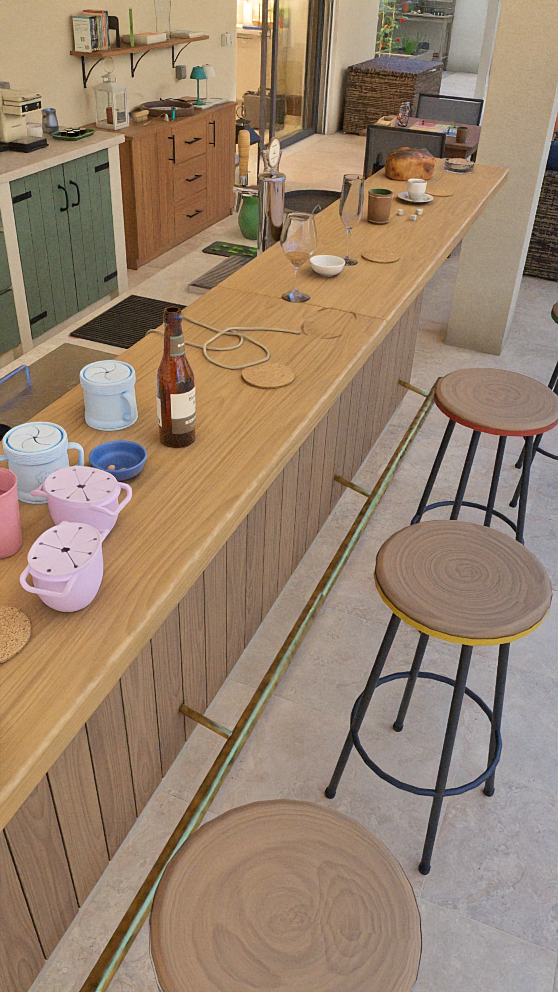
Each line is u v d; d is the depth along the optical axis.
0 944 1.358
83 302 4.164
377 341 1.708
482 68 9.624
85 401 1.309
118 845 1.757
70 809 1.482
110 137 3.965
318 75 8.225
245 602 2.167
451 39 13.221
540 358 4.136
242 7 9.206
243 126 6.096
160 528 1.113
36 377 1.822
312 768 2.054
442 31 12.707
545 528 2.936
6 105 3.533
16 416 1.676
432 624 1.438
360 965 0.948
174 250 5.273
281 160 7.490
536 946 1.700
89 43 4.321
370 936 0.977
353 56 8.573
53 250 3.818
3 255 3.502
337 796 1.989
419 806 1.974
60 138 3.869
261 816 1.106
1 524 1.011
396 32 13.494
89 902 1.733
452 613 1.457
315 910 1.005
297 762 2.067
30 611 0.969
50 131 3.993
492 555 1.602
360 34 8.593
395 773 2.051
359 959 0.954
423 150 2.752
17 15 3.945
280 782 2.016
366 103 8.366
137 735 1.694
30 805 1.333
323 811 1.116
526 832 1.925
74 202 3.867
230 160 5.666
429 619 1.444
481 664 2.373
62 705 0.855
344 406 2.601
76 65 4.467
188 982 0.923
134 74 5.001
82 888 1.631
